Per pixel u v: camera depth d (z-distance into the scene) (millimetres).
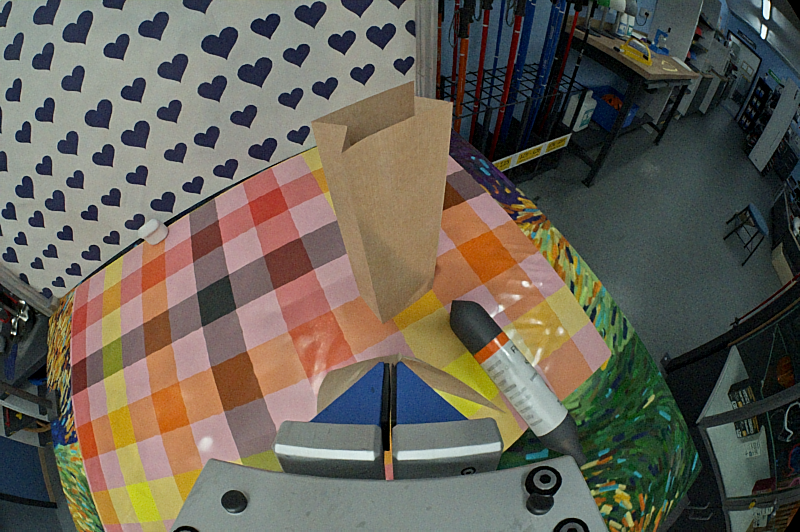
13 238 246
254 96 406
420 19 402
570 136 1462
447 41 1042
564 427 240
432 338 346
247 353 348
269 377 333
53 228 317
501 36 1104
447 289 379
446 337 346
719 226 1389
